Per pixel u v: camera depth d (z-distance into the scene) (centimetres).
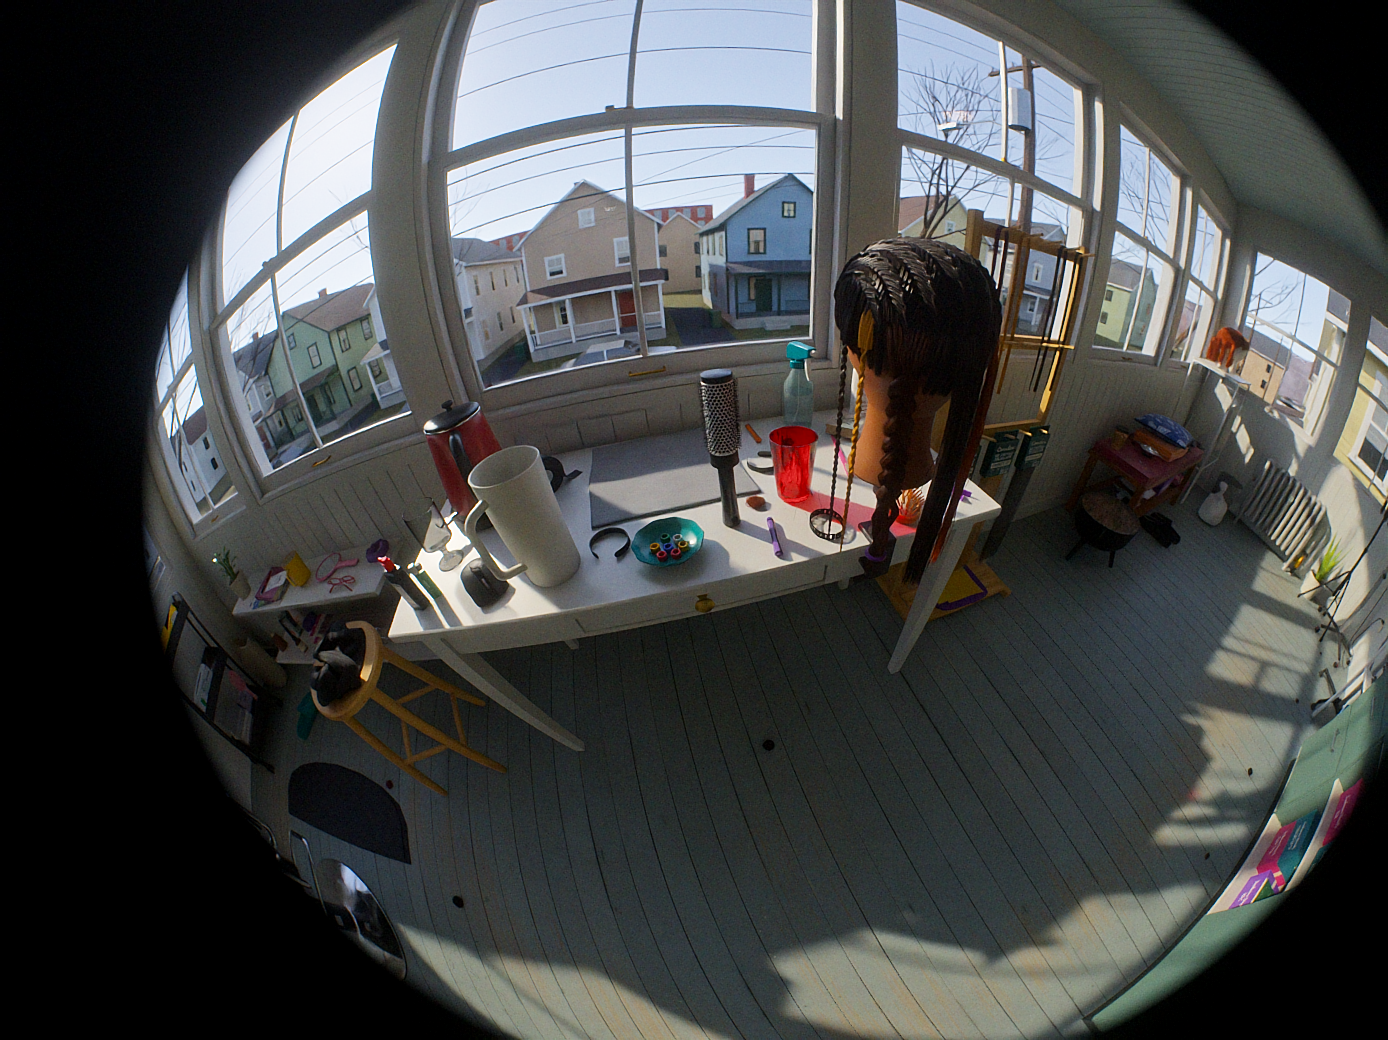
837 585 144.6
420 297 49.1
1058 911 39.7
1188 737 72.5
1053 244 69.3
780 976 35.3
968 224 63.1
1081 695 98.7
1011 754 86.5
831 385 98.5
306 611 66.5
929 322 31.5
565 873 53.0
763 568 55.3
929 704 103.7
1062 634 120.6
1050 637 120.1
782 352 93.0
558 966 24.8
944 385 36.2
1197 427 202.0
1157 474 133.4
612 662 113.0
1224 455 181.9
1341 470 78.0
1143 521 167.8
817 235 77.2
